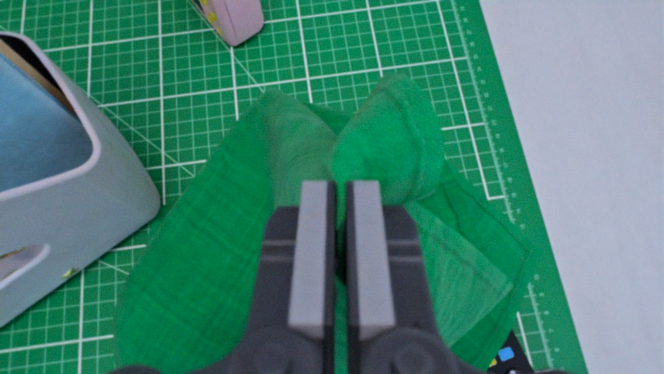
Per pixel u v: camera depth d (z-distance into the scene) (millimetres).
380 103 108
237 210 265
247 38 313
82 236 234
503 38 319
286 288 77
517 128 298
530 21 323
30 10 334
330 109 283
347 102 304
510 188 282
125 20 329
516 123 299
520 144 291
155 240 261
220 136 298
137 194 240
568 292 265
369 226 82
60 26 329
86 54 321
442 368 59
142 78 314
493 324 234
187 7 331
